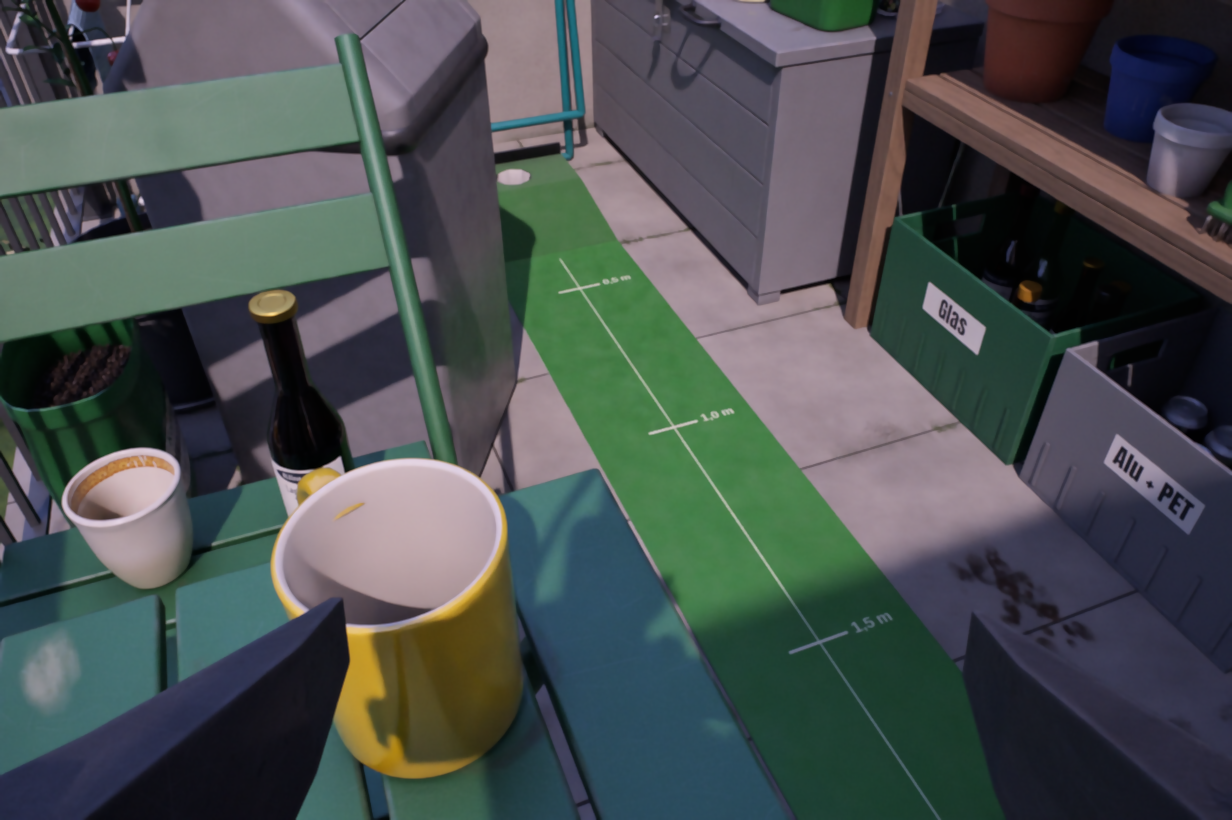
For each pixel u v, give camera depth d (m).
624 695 0.377
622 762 0.355
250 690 0.099
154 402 1.285
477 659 0.319
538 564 0.431
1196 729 1.157
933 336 1.625
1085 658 1.238
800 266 1.870
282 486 0.762
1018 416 1.470
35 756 0.361
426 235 1.146
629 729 0.366
